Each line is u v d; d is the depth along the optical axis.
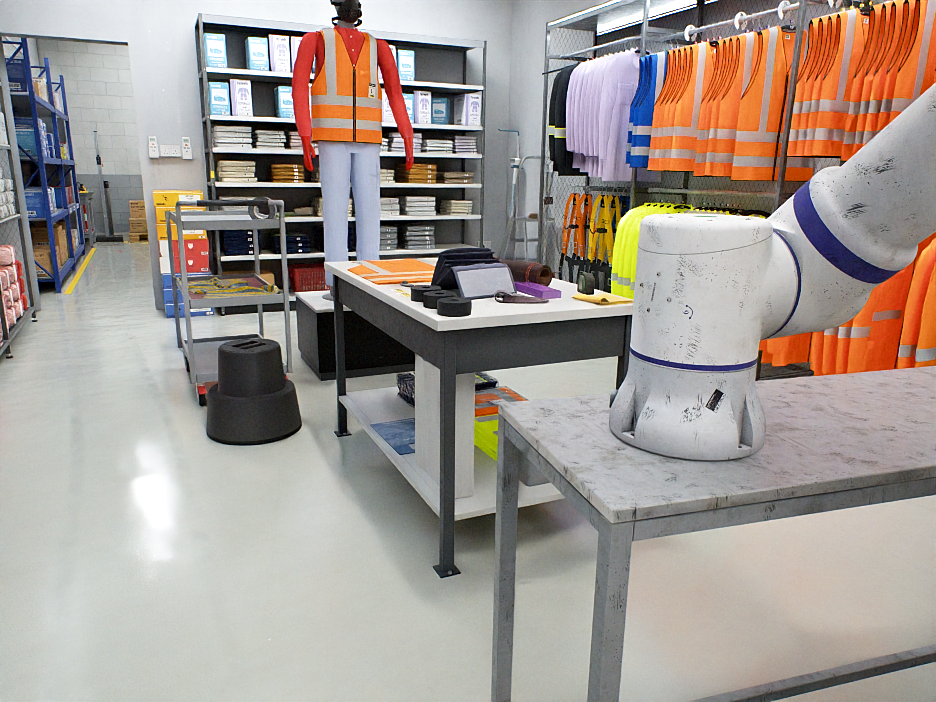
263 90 5.813
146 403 3.542
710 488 0.765
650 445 0.858
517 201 6.667
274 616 1.866
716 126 3.620
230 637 1.780
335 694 1.591
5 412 3.386
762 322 0.852
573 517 2.425
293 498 2.538
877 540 2.298
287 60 5.451
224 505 2.478
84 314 5.667
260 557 2.149
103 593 1.957
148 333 5.044
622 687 1.624
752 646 1.772
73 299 6.303
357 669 1.671
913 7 2.734
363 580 2.035
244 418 2.995
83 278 7.503
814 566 2.139
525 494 2.169
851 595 1.993
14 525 2.321
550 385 3.932
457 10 6.352
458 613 1.889
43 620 1.837
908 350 2.778
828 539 2.300
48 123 9.049
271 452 2.948
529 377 4.081
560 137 4.944
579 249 5.899
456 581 2.036
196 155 5.750
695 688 1.624
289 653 1.724
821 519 2.434
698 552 2.210
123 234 12.021
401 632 1.808
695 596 1.979
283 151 5.576
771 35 3.380
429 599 1.949
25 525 2.322
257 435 3.017
